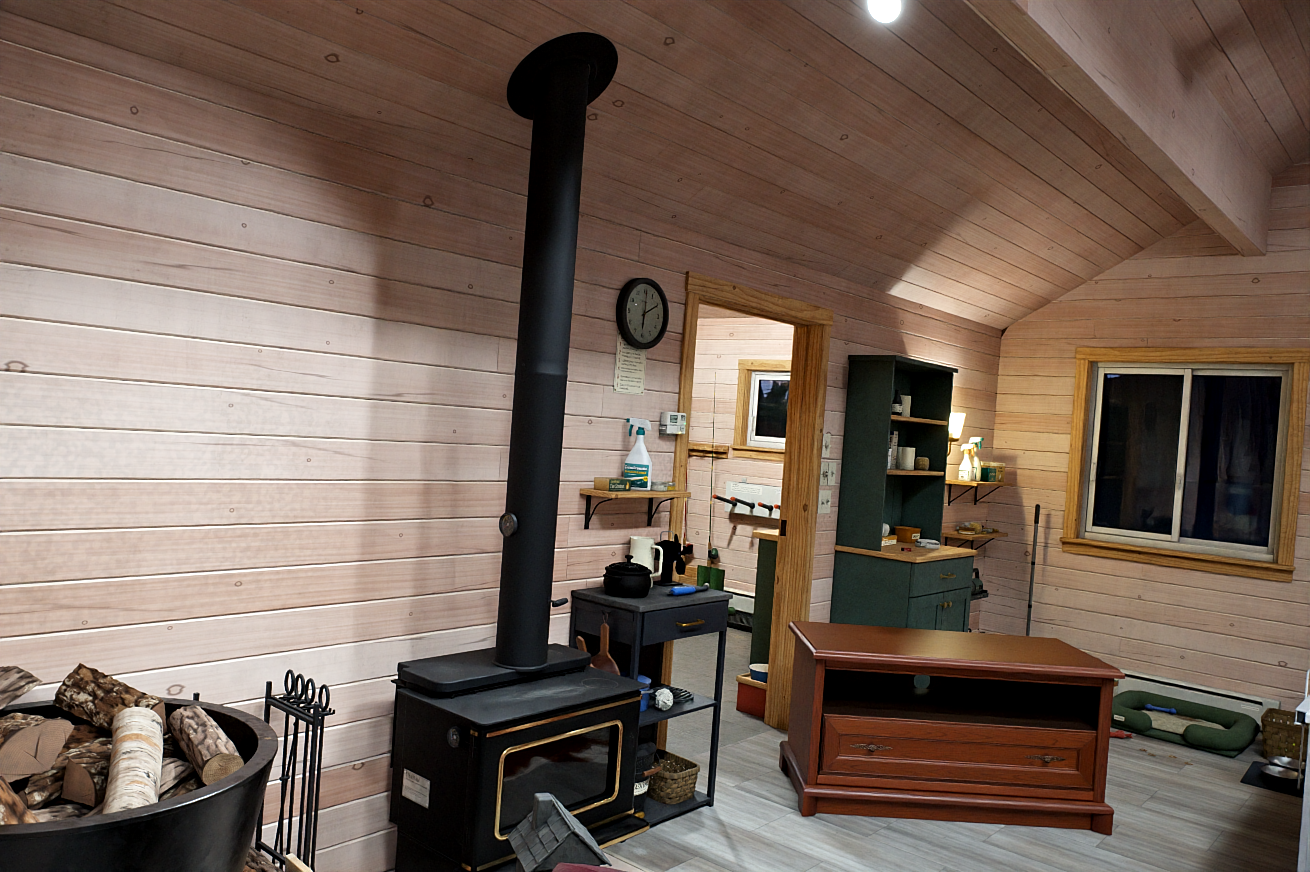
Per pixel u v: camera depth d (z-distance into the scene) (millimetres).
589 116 3057
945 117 3738
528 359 2800
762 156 3580
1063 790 3751
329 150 2704
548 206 2787
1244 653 5413
